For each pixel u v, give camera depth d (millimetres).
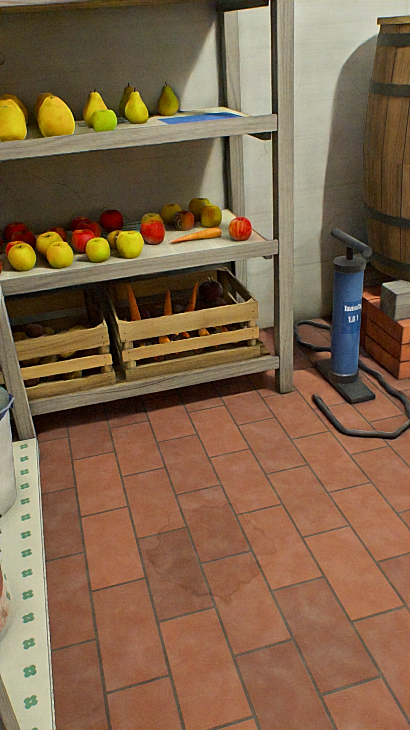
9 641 1160
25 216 2035
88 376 1873
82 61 1875
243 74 2019
